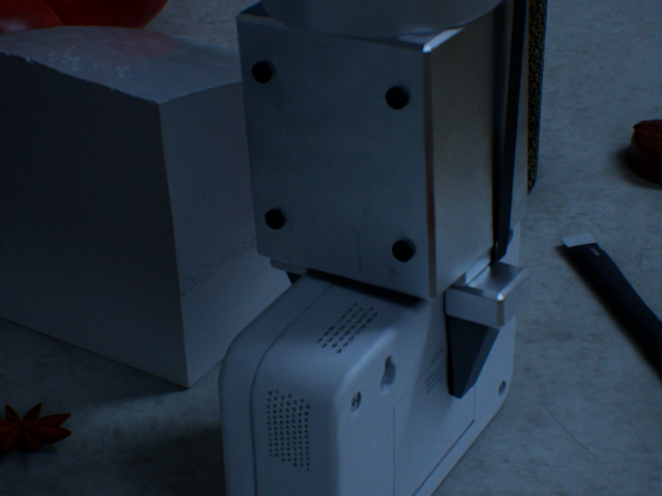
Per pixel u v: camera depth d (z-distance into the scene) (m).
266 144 0.421
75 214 0.513
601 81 0.720
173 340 0.516
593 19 0.781
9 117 0.507
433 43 0.380
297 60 0.402
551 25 0.777
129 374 0.533
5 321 0.564
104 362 0.540
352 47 0.390
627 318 0.546
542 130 0.680
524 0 0.409
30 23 0.638
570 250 0.587
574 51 0.749
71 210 0.513
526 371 0.528
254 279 0.543
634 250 0.592
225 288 0.527
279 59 0.405
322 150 0.411
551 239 0.601
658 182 0.637
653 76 0.722
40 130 0.502
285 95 0.409
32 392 0.526
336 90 0.399
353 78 0.394
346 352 0.405
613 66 0.733
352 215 0.415
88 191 0.503
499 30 0.409
